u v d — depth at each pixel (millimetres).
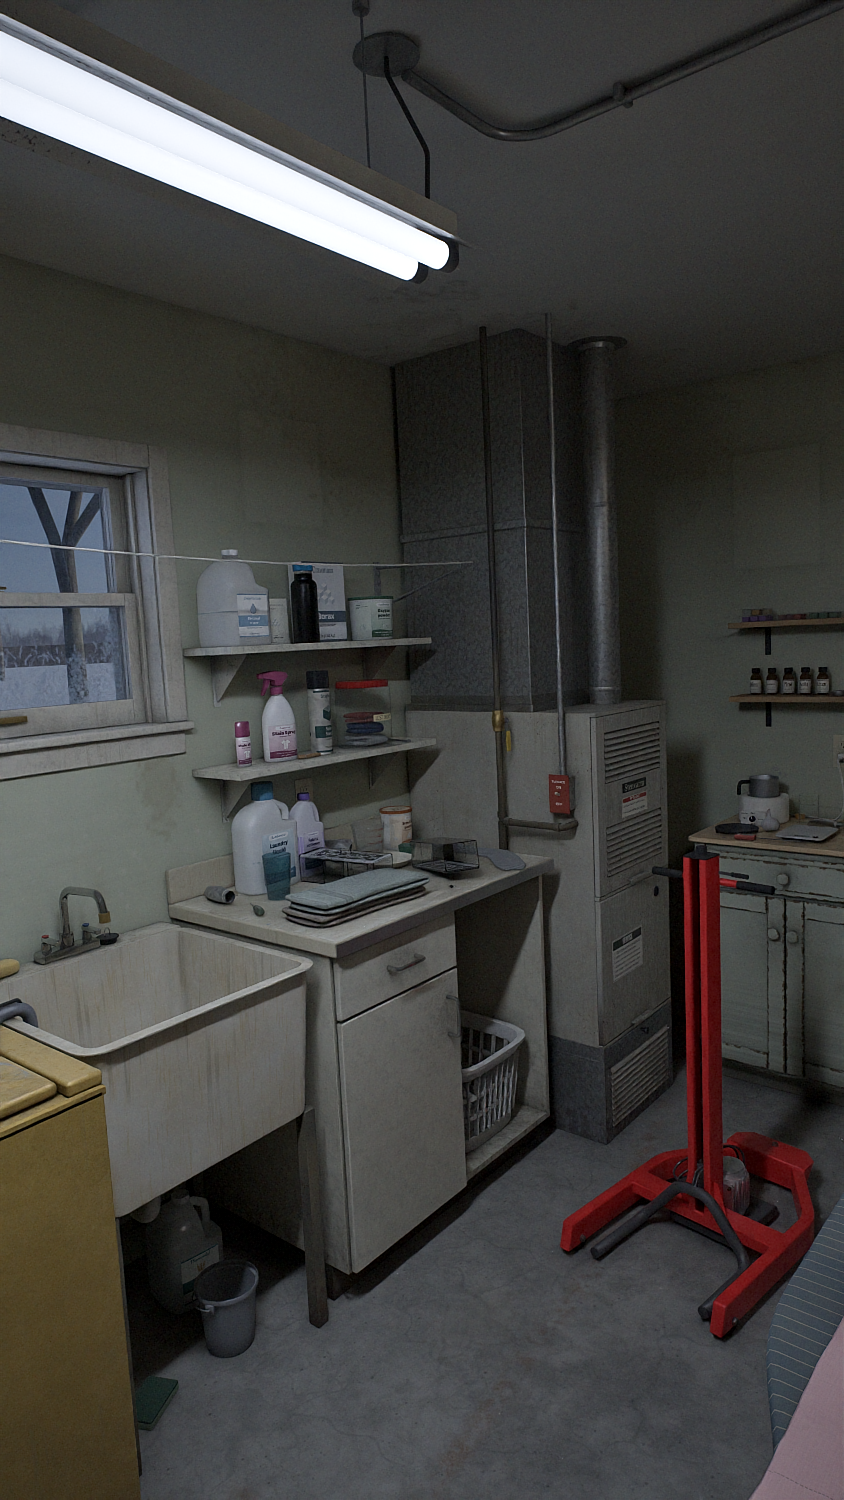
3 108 956
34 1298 1370
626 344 2945
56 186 1783
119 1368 1486
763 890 2213
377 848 3002
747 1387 1931
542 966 2814
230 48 1398
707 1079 2313
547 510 2890
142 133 1013
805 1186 2464
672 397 3503
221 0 1294
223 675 2532
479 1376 1994
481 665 2961
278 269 2227
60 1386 1407
